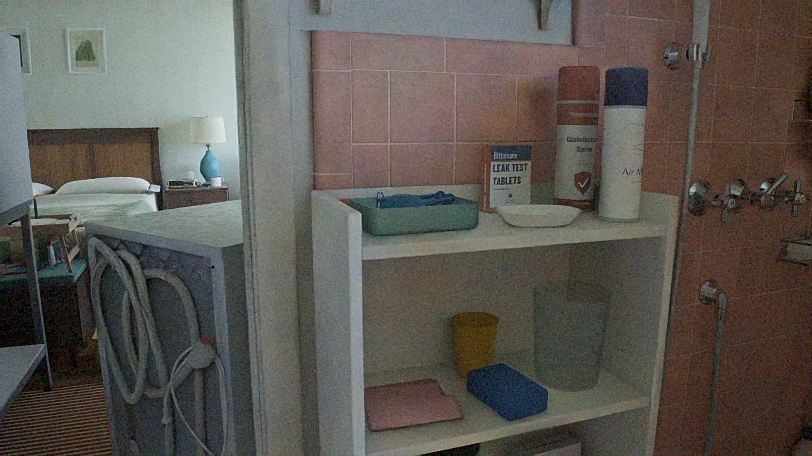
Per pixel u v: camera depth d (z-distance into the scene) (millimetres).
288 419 900
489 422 765
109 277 1542
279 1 787
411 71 875
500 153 869
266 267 856
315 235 825
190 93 4917
